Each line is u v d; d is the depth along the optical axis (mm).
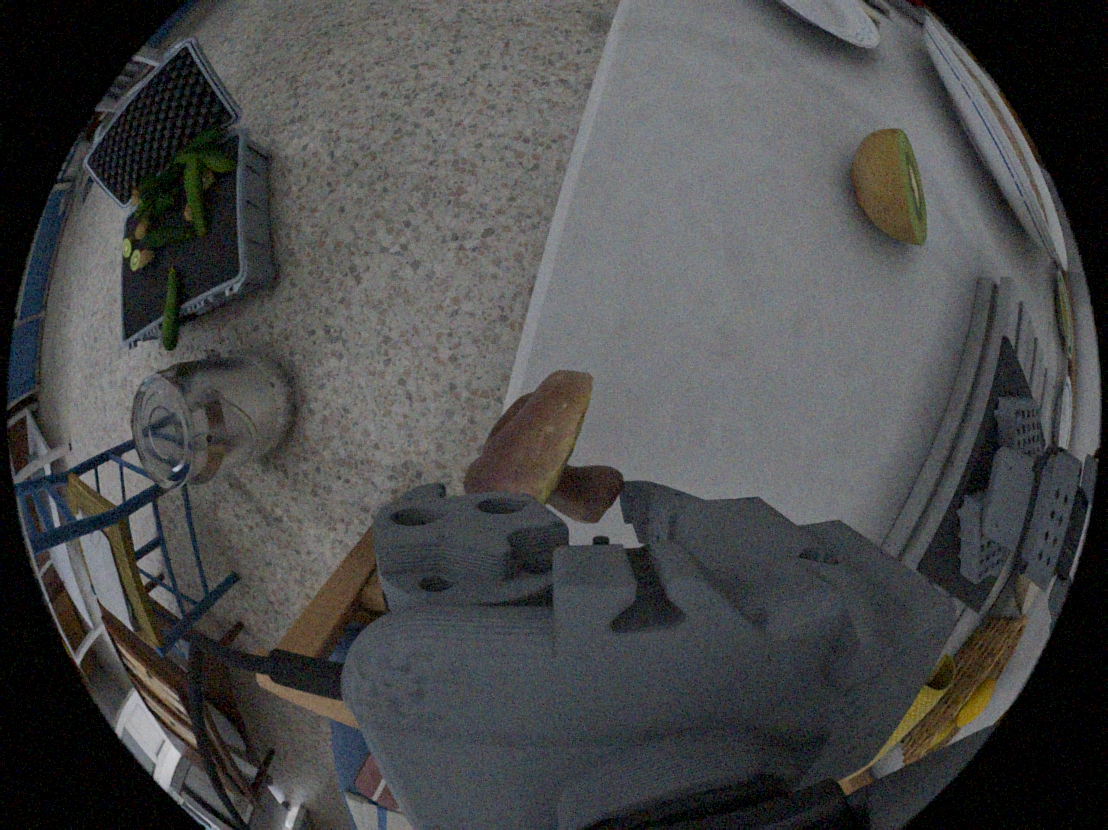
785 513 197
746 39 161
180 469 618
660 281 180
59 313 853
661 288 180
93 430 947
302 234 915
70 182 536
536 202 930
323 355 959
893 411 192
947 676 195
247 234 780
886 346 187
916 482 197
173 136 614
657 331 183
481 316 962
